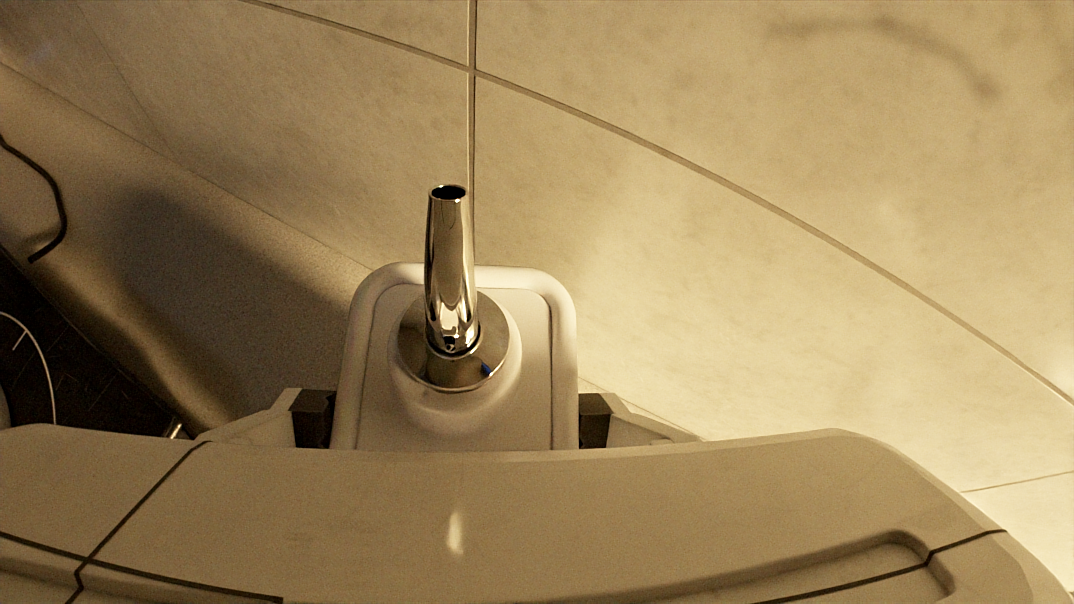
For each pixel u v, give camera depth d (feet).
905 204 0.335
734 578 0.189
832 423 0.679
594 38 0.360
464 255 0.264
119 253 1.012
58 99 1.222
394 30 0.442
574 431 0.397
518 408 0.407
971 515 0.210
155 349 0.927
